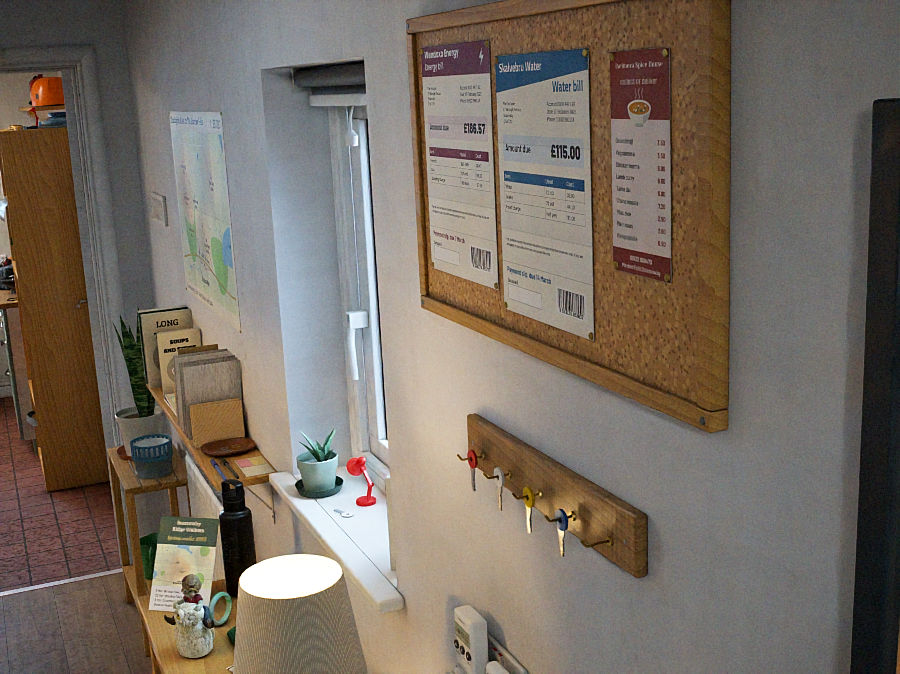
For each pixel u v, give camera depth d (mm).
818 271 855
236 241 2757
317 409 2519
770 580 960
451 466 1620
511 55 1238
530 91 1209
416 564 1822
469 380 1516
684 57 949
